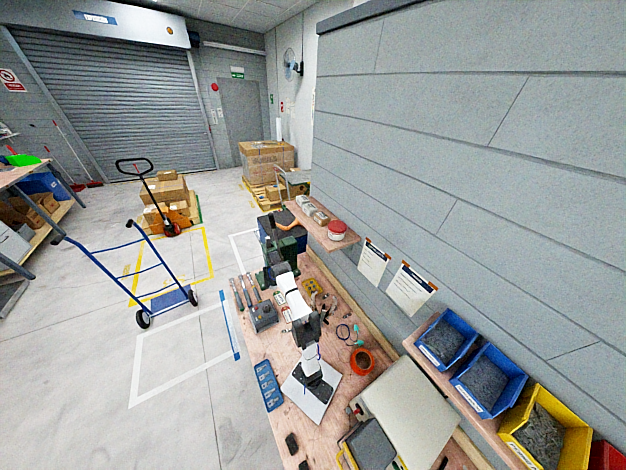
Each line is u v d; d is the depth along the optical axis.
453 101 0.417
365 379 0.834
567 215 0.320
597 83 0.257
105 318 1.713
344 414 0.730
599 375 0.336
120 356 1.484
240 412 1.291
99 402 1.249
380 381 0.622
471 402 0.410
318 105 0.848
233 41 3.760
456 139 0.436
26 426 1.117
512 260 0.408
